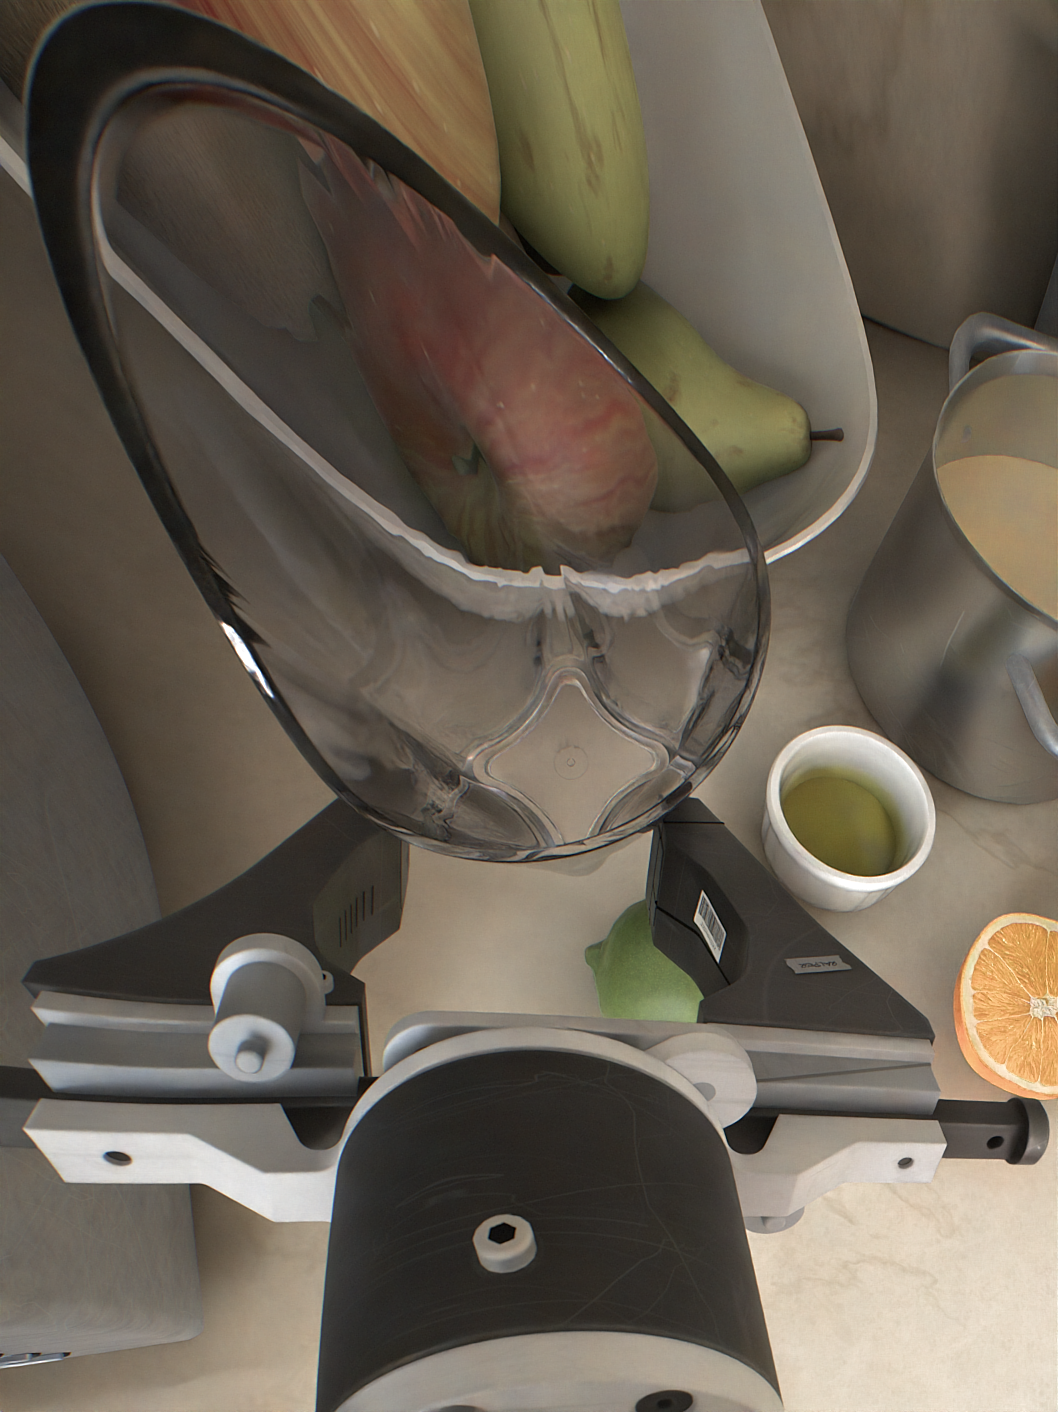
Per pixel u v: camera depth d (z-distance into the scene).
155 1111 0.126
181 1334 0.284
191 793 0.330
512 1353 0.098
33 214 0.348
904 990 0.436
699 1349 0.109
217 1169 0.129
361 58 0.250
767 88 0.348
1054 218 0.456
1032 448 0.402
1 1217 0.201
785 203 0.353
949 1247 0.430
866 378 0.350
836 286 0.351
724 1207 0.132
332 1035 0.139
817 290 0.355
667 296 0.380
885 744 0.401
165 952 0.135
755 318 0.371
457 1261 0.104
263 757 0.340
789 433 0.347
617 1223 0.113
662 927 0.210
